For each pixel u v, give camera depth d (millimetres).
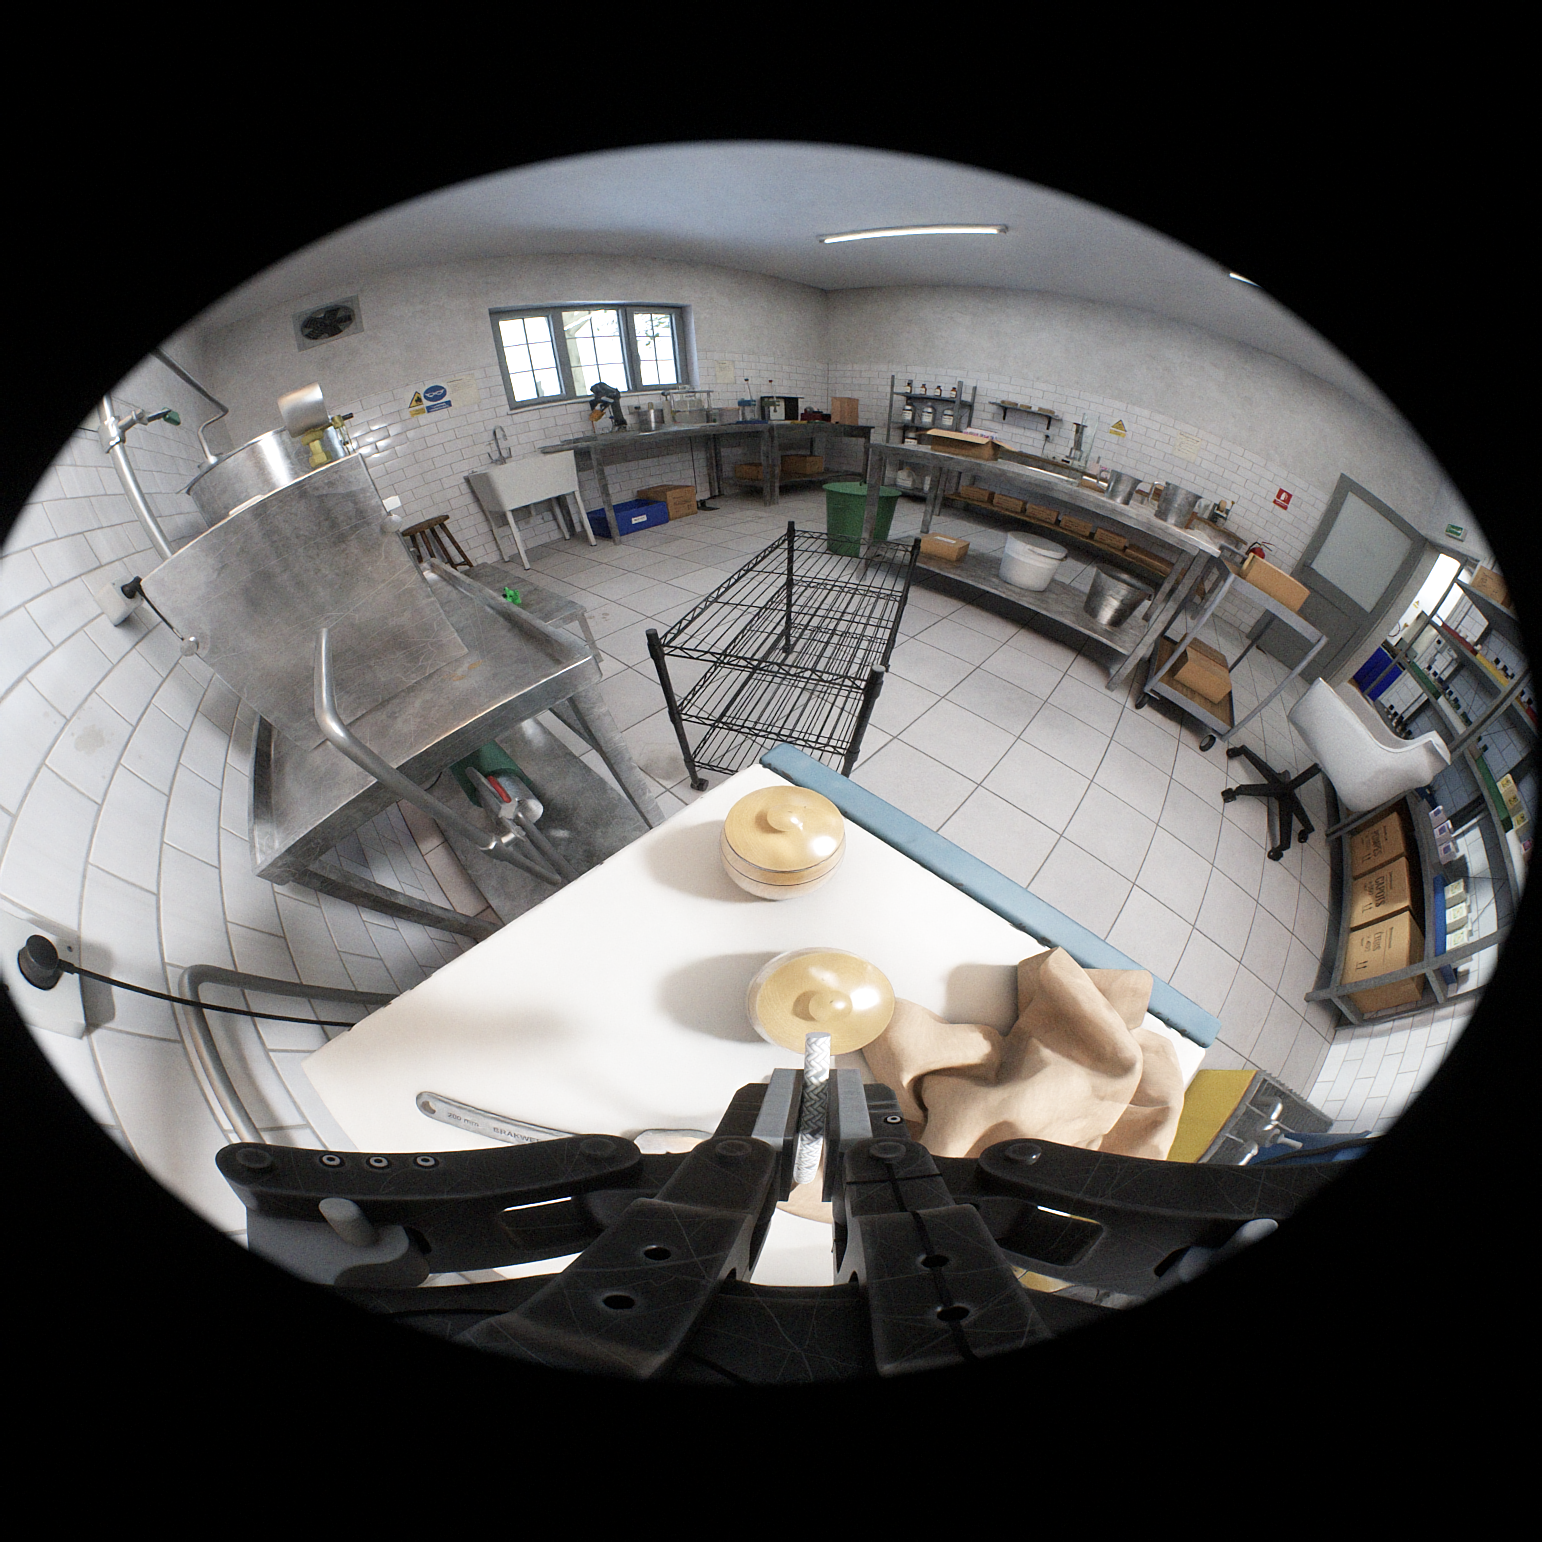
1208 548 689
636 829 888
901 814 278
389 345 637
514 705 353
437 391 1168
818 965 153
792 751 317
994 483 2771
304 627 275
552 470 1829
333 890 313
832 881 249
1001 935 216
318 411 115
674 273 947
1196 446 1142
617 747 513
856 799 287
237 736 466
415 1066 157
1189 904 798
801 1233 88
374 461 1330
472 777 652
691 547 2336
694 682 1446
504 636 472
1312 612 1229
